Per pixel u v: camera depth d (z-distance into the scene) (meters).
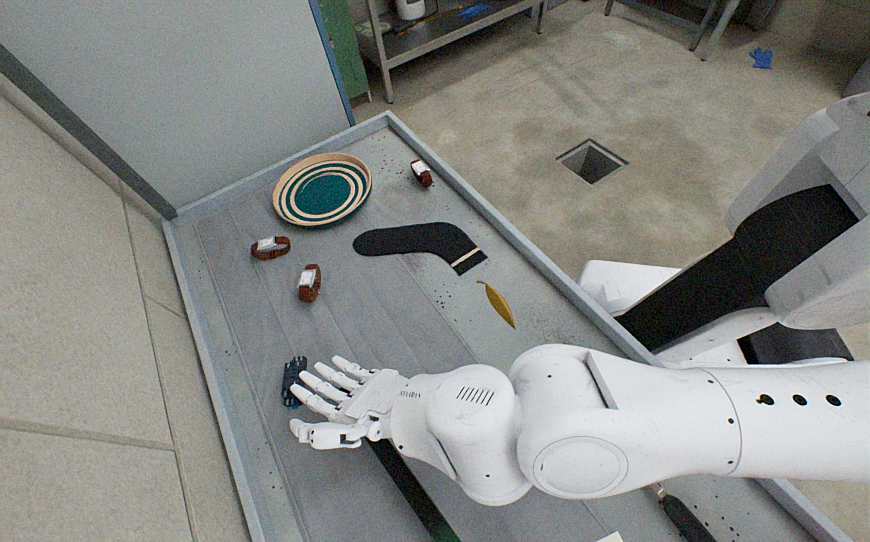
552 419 0.245
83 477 0.292
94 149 0.568
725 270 0.591
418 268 0.633
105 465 0.316
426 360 0.541
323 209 0.719
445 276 0.620
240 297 0.634
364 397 0.390
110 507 0.298
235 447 0.473
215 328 0.607
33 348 0.316
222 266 0.676
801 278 0.457
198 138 0.731
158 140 0.695
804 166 0.460
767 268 0.510
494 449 0.271
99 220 0.538
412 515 0.438
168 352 0.508
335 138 0.809
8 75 0.465
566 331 0.546
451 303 0.590
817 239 0.462
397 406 0.329
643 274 0.986
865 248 0.381
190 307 0.599
